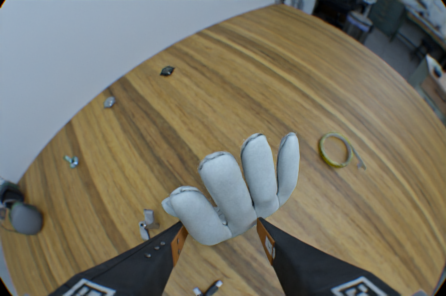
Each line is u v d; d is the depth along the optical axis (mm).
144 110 443
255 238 302
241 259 285
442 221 230
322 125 402
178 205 109
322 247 281
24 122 308
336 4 1539
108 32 377
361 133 388
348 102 433
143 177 362
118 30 396
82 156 390
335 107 426
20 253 239
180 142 396
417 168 326
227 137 397
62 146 408
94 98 482
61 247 278
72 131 430
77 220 314
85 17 294
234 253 291
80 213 323
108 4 315
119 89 488
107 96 480
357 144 375
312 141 384
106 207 332
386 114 413
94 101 476
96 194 345
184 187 110
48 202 330
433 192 282
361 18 1036
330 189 333
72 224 309
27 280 200
